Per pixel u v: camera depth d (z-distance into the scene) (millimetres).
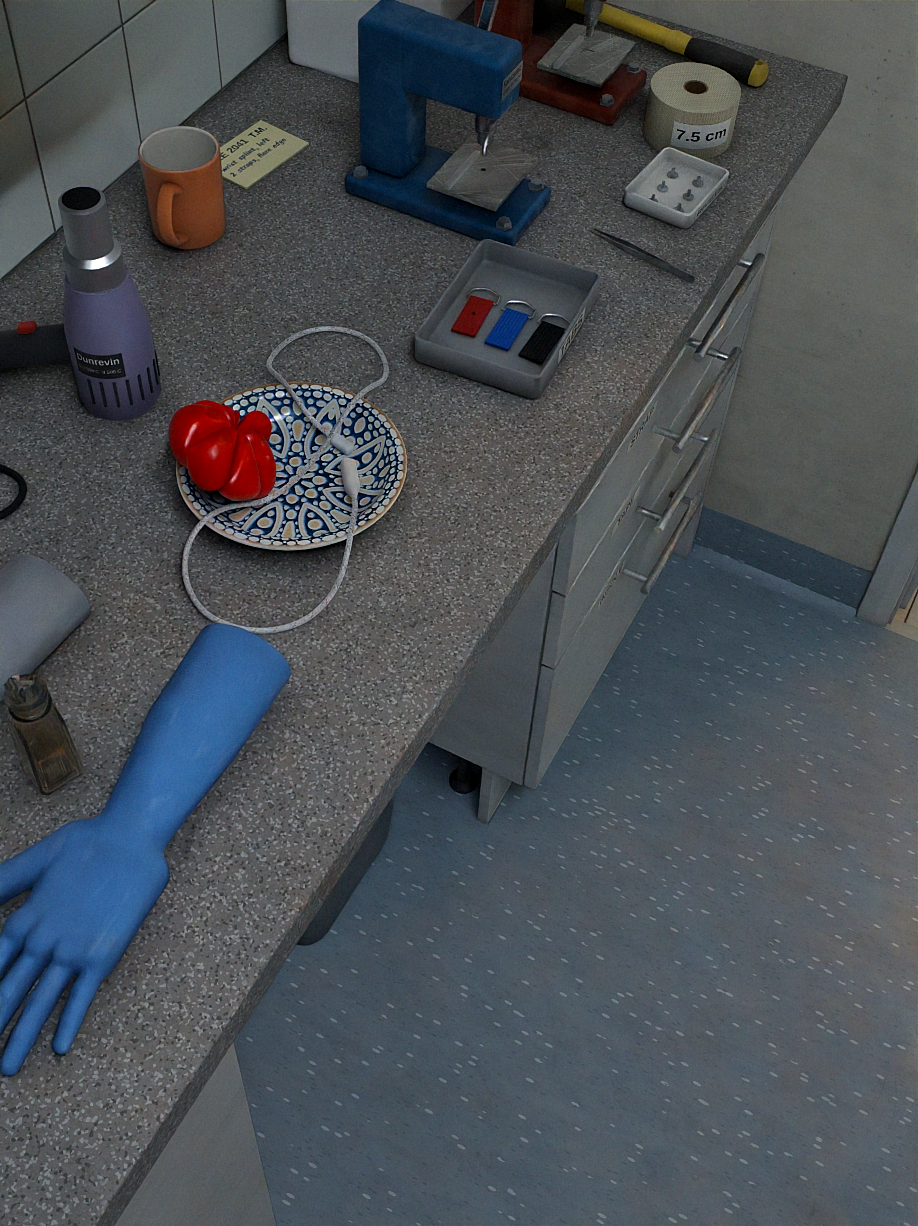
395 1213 1744
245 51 1636
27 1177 885
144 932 988
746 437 2203
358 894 2006
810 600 2364
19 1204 875
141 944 983
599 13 1567
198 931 990
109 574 1184
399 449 1243
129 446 1275
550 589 1616
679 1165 1792
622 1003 1921
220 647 1064
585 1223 1745
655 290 1436
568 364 1363
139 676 1121
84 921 956
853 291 1925
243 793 1059
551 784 2129
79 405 1305
